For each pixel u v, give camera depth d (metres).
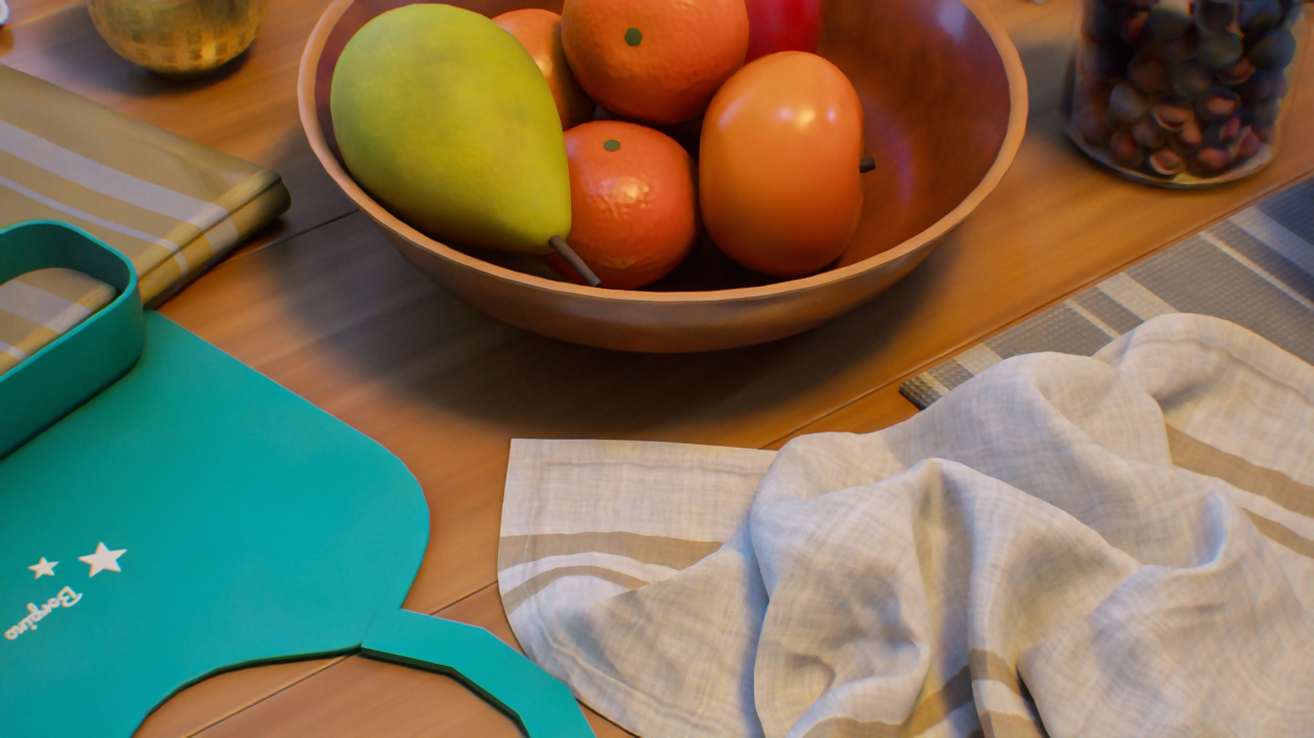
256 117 0.822
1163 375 0.678
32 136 0.787
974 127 0.747
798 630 0.604
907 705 0.590
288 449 0.687
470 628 0.634
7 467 0.679
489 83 0.674
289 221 0.777
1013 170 0.807
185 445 0.687
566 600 0.624
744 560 0.625
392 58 0.679
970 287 0.757
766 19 0.754
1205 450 0.693
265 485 0.675
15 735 0.605
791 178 0.692
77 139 0.786
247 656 0.626
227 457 0.684
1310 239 0.775
